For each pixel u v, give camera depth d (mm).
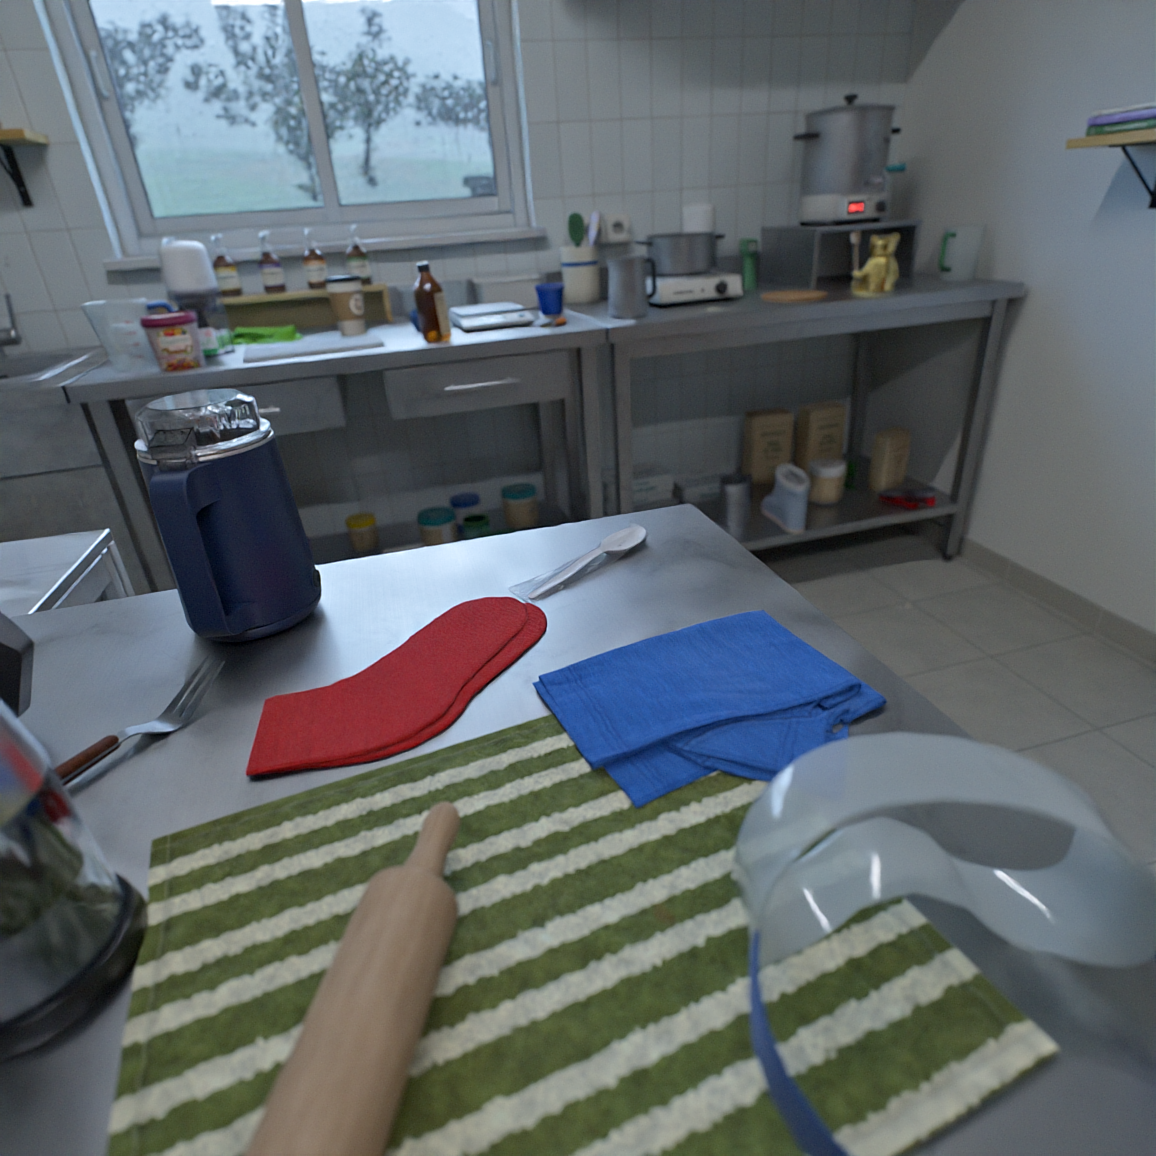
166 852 374
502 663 513
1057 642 2019
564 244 2314
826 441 2622
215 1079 272
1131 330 1819
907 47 2339
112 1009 304
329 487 2443
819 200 2192
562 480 2663
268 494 535
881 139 2100
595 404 1892
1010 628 2096
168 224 2109
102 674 539
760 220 2450
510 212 2321
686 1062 267
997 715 1761
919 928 310
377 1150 227
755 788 389
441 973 305
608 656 498
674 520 731
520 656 526
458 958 310
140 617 616
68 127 1866
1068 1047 268
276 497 543
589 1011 287
